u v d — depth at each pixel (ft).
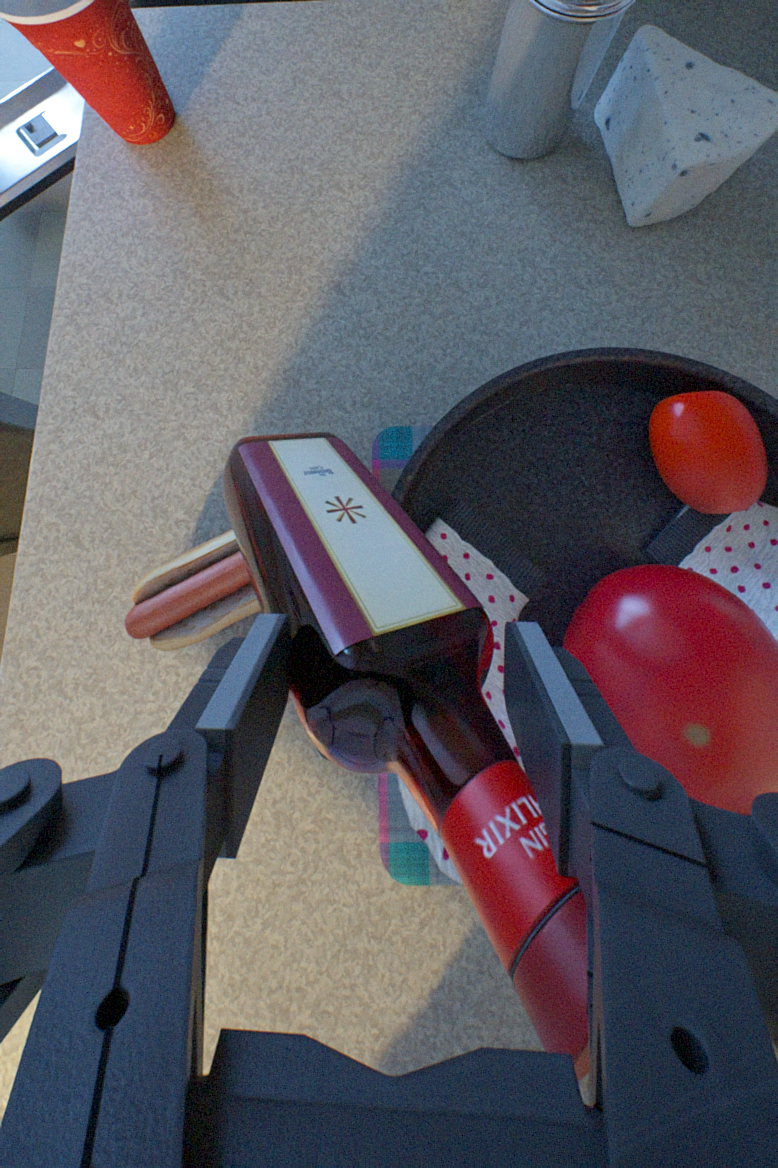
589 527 0.920
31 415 3.458
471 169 1.131
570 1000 0.201
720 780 0.629
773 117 0.884
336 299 1.062
